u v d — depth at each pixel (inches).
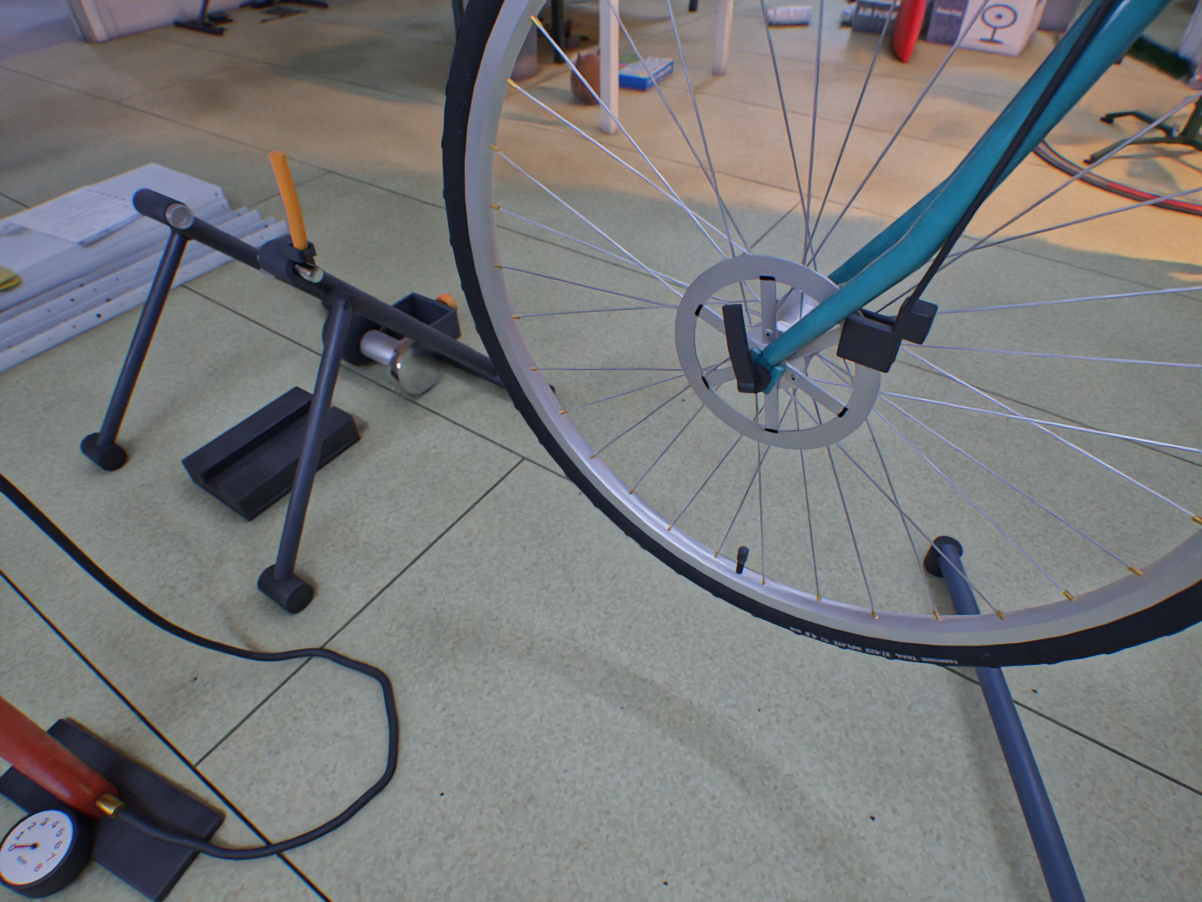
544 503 41.50
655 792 29.51
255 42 119.17
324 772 30.11
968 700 32.37
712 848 27.90
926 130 86.70
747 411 47.48
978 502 41.40
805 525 40.19
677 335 21.36
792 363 19.63
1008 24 110.13
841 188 73.79
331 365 34.51
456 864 27.49
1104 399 48.35
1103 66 11.23
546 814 28.88
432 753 30.74
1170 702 32.12
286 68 107.30
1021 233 66.53
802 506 41.25
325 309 56.91
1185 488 42.12
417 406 47.96
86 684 33.02
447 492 42.16
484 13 19.35
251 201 72.08
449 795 29.43
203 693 32.74
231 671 33.58
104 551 38.88
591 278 60.21
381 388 49.41
